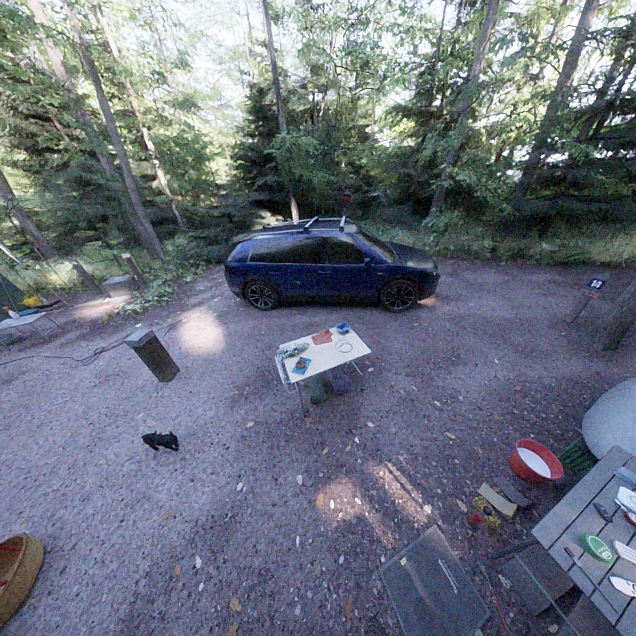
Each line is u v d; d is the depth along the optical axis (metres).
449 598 1.208
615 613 0.787
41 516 1.659
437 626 1.135
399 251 3.939
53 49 4.892
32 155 7.802
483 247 6.012
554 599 1.172
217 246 7.002
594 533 0.962
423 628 1.133
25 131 7.090
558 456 1.760
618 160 4.669
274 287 3.831
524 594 1.203
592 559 0.899
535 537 0.965
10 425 2.377
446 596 1.214
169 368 2.773
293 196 6.686
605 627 1.076
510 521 1.467
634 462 1.179
